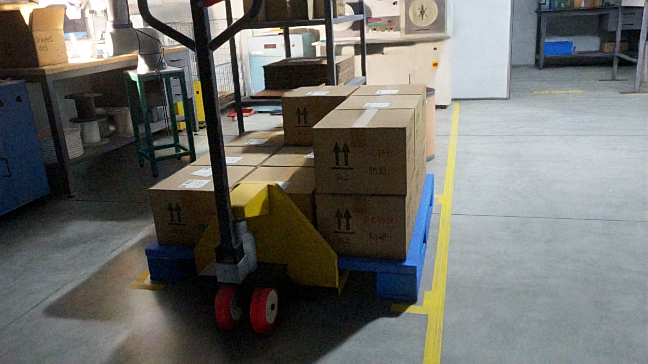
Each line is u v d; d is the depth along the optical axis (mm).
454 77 5722
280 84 3418
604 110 4849
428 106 3528
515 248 2299
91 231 2785
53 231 2818
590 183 3023
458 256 2260
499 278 2062
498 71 5591
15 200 3016
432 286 2033
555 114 4814
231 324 1784
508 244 2341
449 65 5200
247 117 5582
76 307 2046
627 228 2424
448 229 2531
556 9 7763
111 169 3935
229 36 1436
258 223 1896
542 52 7644
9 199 2976
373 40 5055
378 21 5233
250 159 2452
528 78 7014
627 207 2658
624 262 2123
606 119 4505
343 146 1859
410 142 1944
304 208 1968
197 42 1460
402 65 5310
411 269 1894
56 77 3199
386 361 1623
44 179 3223
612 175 3131
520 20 8150
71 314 1999
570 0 7898
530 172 3276
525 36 8202
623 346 1624
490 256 2242
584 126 4317
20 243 2688
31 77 3136
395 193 1867
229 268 1648
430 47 5191
